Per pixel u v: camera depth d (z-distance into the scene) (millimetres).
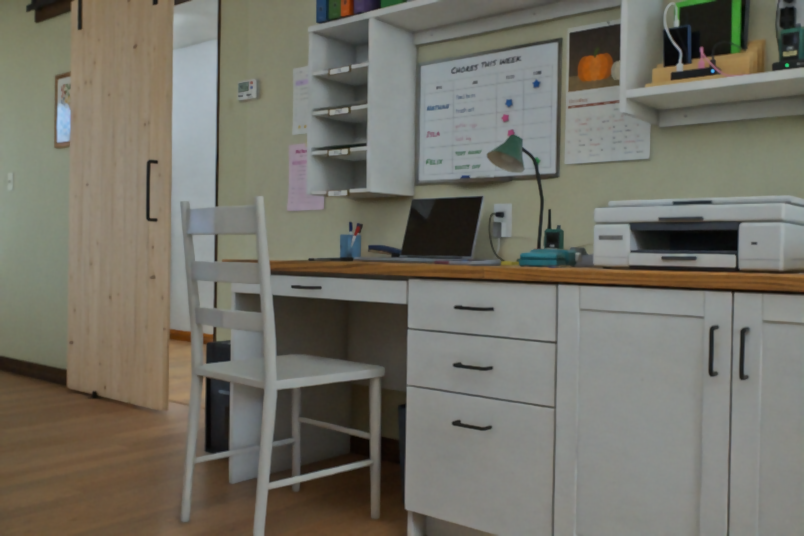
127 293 4016
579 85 2509
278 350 2836
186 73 6863
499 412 1986
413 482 2162
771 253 1668
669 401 1711
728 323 1629
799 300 1543
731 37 2067
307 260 2645
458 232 2627
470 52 2781
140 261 3942
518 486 1951
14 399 4116
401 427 2480
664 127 2332
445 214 2689
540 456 1912
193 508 2431
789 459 1559
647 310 1738
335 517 2370
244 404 2722
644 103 2221
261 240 2049
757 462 1592
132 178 3989
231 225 2121
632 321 1765
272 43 3445
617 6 2421
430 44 2893
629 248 1874
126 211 4023
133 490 2602
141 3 3940
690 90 2039
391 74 2820
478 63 2750
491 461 2001
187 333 6825
